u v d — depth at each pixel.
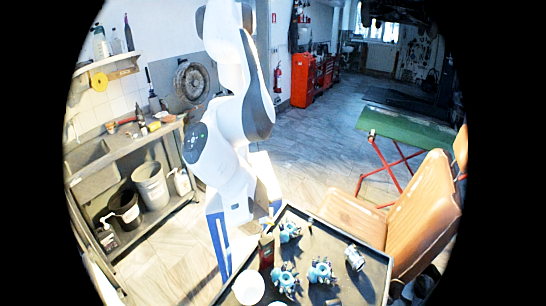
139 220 1.624
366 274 0.602
